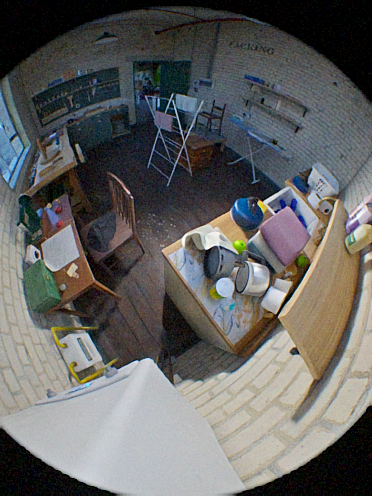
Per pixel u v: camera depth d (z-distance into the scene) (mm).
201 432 147
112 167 2367
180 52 1301
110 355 1228
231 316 624
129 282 1567
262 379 303
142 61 1431
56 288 753
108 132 2588
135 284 1563
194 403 377
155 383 213
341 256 270
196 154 1999
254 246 730
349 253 280
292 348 321
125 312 1434
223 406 287
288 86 794
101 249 1207
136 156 2531
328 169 1220
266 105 1378
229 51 804
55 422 55
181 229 1872
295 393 163
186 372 722
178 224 1899
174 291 1053
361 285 210
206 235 716
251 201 779
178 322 1431
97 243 1227
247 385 325
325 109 618
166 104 2896
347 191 909
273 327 548
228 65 1126
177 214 1963
